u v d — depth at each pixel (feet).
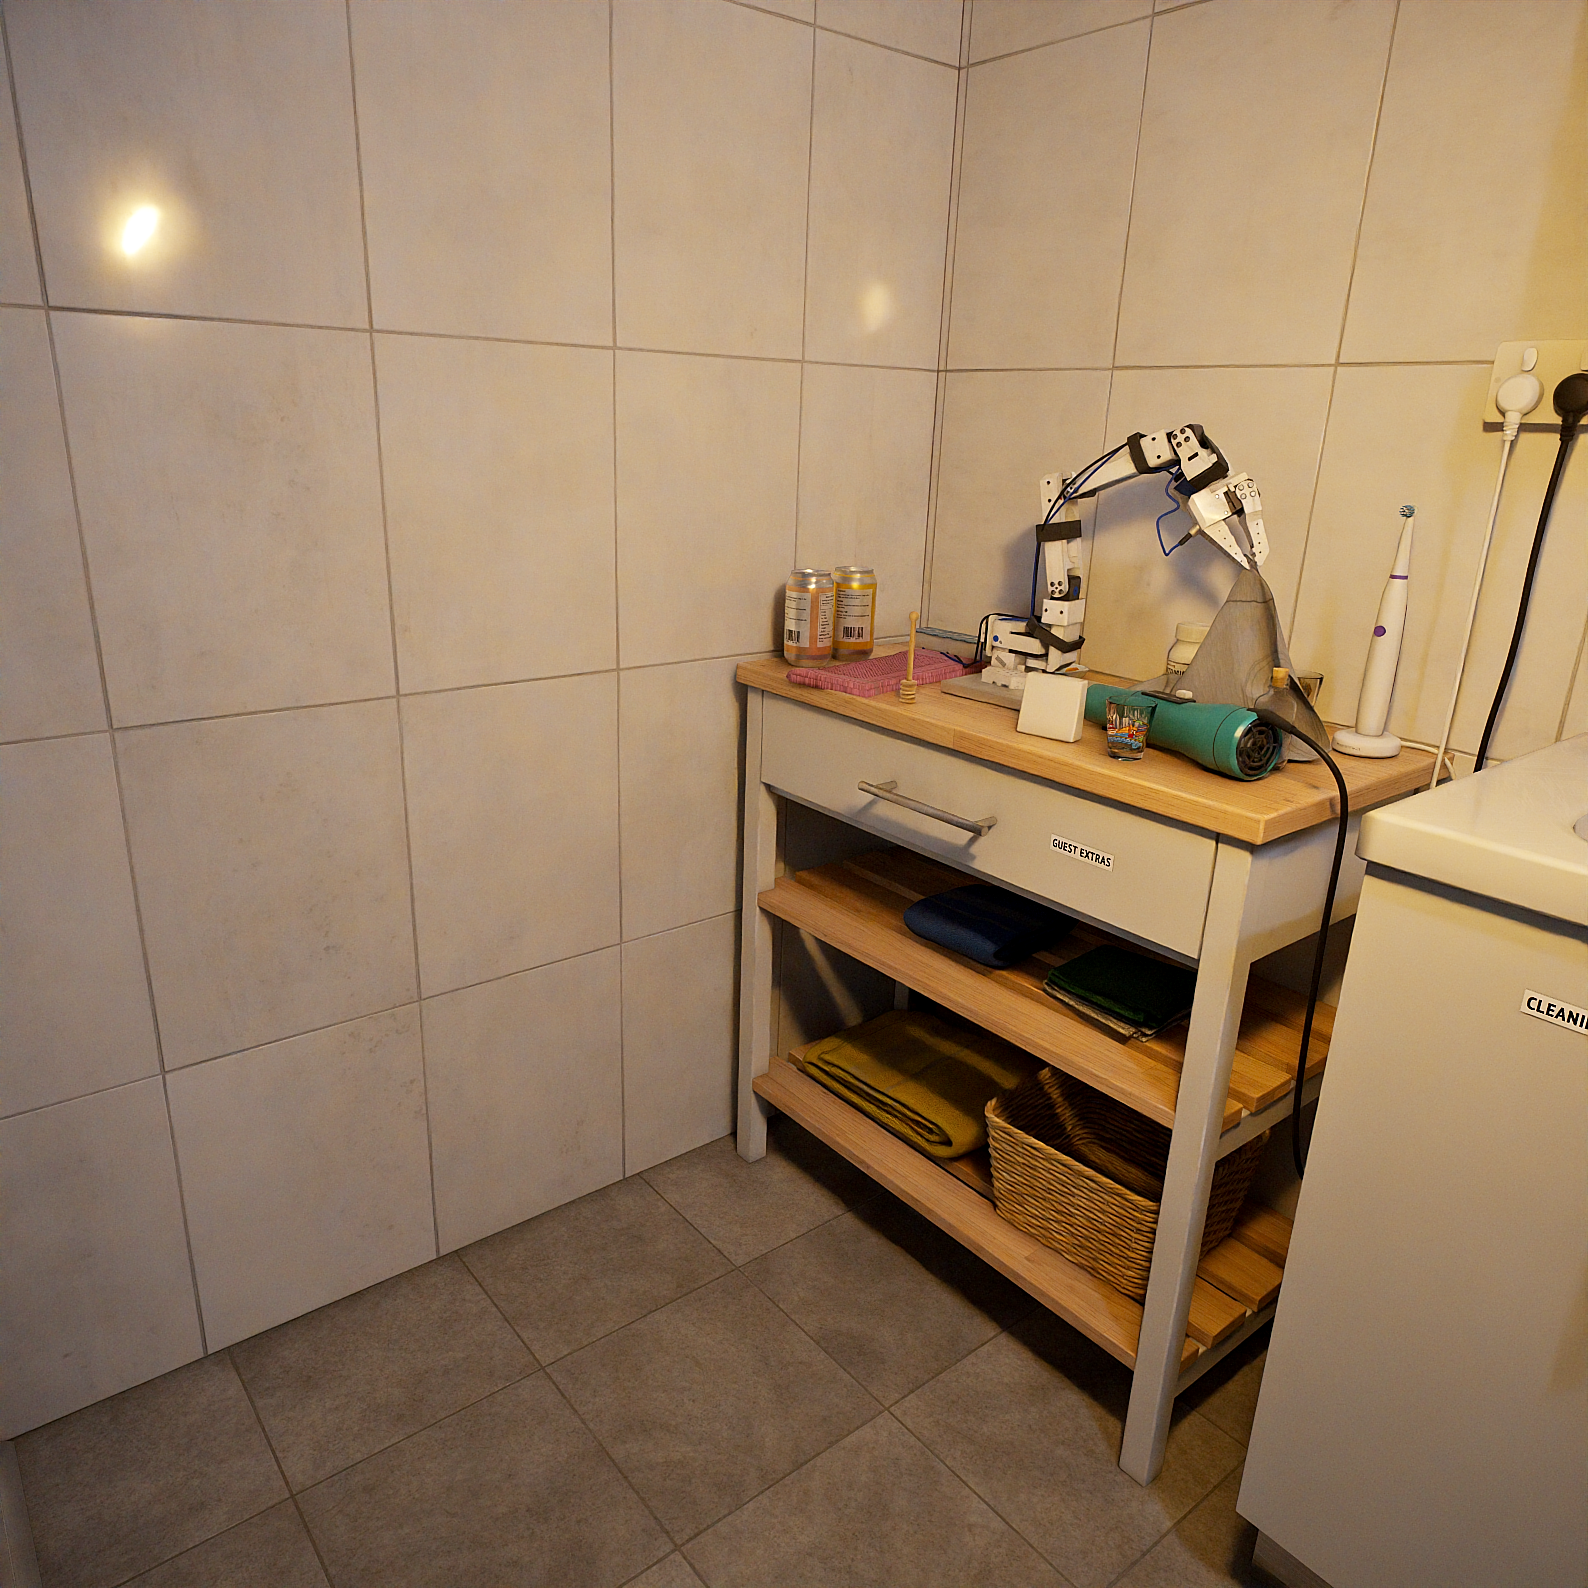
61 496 3.619
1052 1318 5.041
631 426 4.782
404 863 4.666
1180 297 4.681
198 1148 4.444
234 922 4.303
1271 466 4.506
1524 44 3.640
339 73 3.787
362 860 4.551
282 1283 4.820
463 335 4.259
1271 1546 3.847
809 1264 5.318
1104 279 4.937
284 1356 4.712
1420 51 3.867
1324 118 4.138
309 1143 4.729
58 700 3.760
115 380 3.629
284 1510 4.056
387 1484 4.166
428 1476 4.202
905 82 5.175
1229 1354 4.875
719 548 5.214
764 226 4.921
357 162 3.892
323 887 4.481
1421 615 4.167
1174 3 4.494
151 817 4.028
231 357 3.811
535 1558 3.914
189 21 3.503
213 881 4.217
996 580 5.680
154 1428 4.363
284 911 4.410
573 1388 4.601
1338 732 4.135
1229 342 4.553
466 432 4.360
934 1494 4.195
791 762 5.157
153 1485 4.134
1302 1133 4.888
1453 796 3.069
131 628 3.836
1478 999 2.830
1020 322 5.311
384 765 4.505
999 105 5.203
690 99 4.565
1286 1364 3.434
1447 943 2.865
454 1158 5.190
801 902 5.454
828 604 5.147
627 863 5.356
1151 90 4.628
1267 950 3.734
